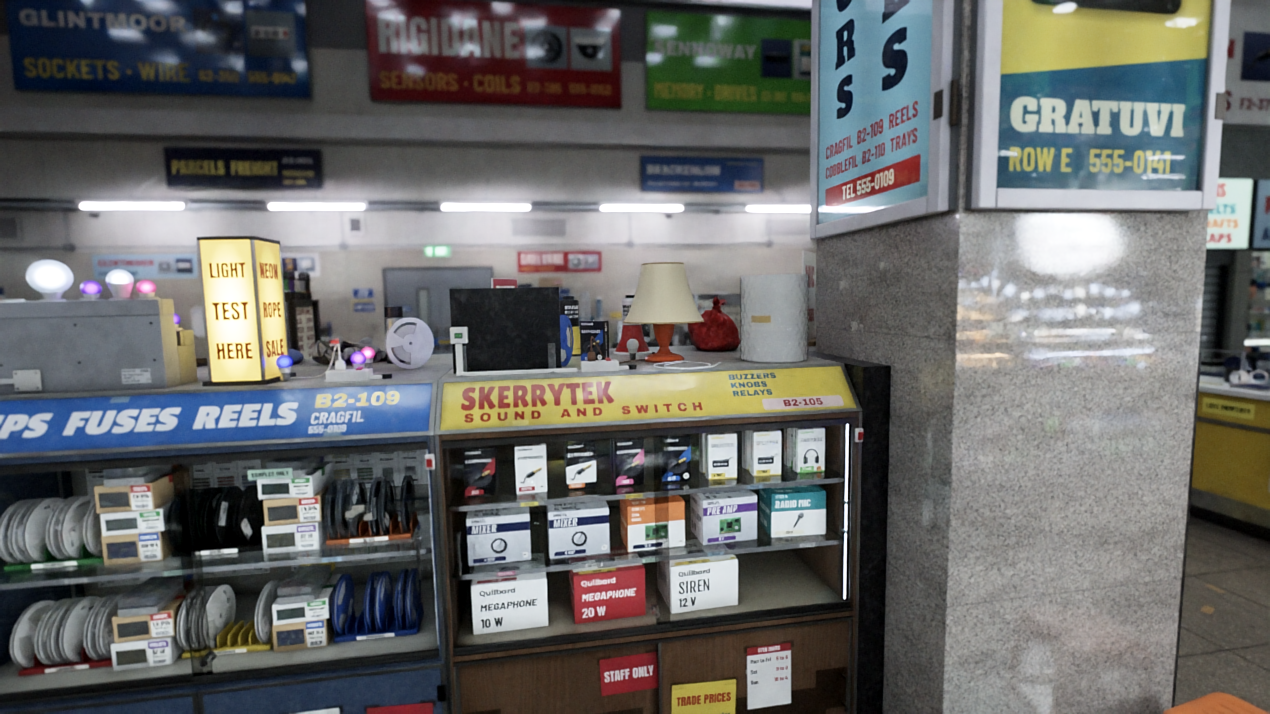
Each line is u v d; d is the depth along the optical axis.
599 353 2.105
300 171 8.257
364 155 8.431
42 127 7.451
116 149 7.911
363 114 8.379
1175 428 1.718
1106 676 1.761
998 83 1.463
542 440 1.693
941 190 1.535
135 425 1.559
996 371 1.600
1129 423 1.689
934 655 1.702
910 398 1.772
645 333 4.238
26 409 1.550
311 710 1.638
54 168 7.812
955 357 1.577
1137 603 1.754
